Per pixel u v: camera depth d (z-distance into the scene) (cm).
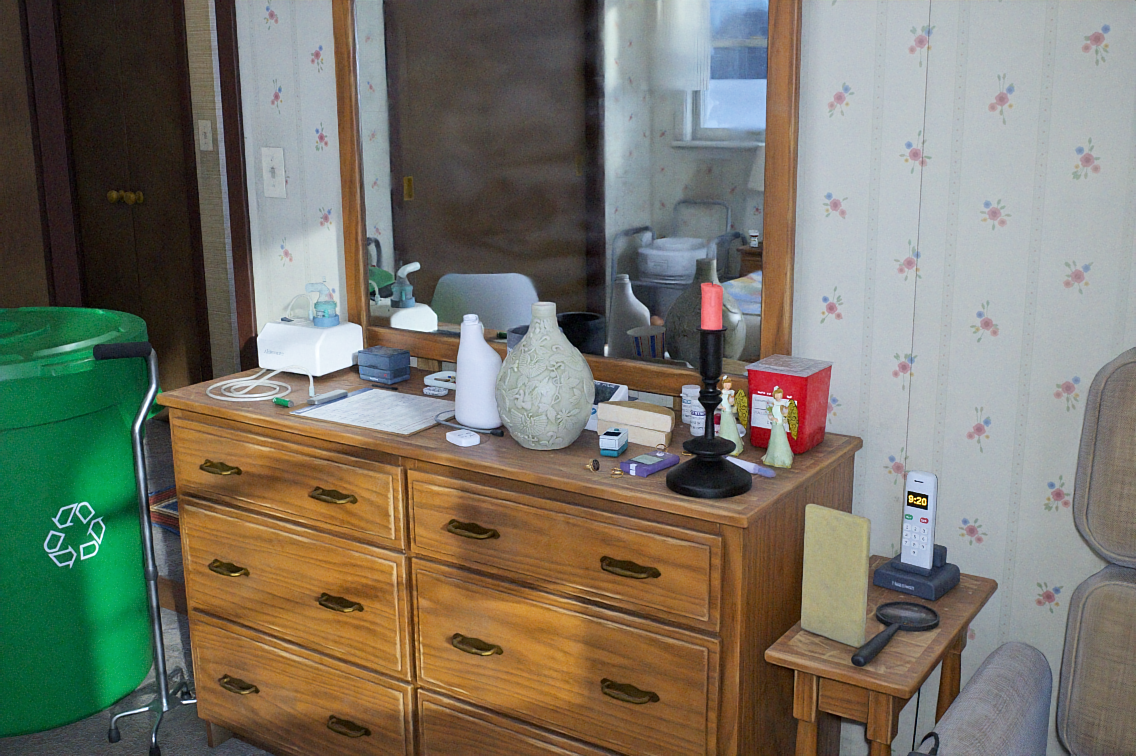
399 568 217.4
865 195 204.4
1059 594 199.8
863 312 208.8
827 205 208.5
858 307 209.2
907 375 206.8
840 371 213.4
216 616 251.8
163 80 471.8
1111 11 177.9
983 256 195.6
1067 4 181.0
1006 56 187.4
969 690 163.8
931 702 216.5
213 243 474.2
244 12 275.7
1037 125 186.9
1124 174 181.5
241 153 283.6
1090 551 195.6
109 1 480.3
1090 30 180.0
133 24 475.1
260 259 289.1
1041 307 192.2
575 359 204.1
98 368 264.9
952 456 205.2
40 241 334.8
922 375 205.3
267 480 231.5
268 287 289.5
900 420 209.1
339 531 224.1
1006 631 206.1
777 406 194.0
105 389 267.6
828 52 202.9
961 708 158.2
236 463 235.6
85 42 493.6
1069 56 182.3
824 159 207.1
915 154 198.4
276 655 240.9
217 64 456.0
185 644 315.7
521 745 208.9
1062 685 167.8
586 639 196.1
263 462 231.1
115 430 274.6
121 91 487.1
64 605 269.0
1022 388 196.4
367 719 229.7
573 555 194.1
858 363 211.2
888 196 202.3
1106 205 183.8
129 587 284.9
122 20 478.2
